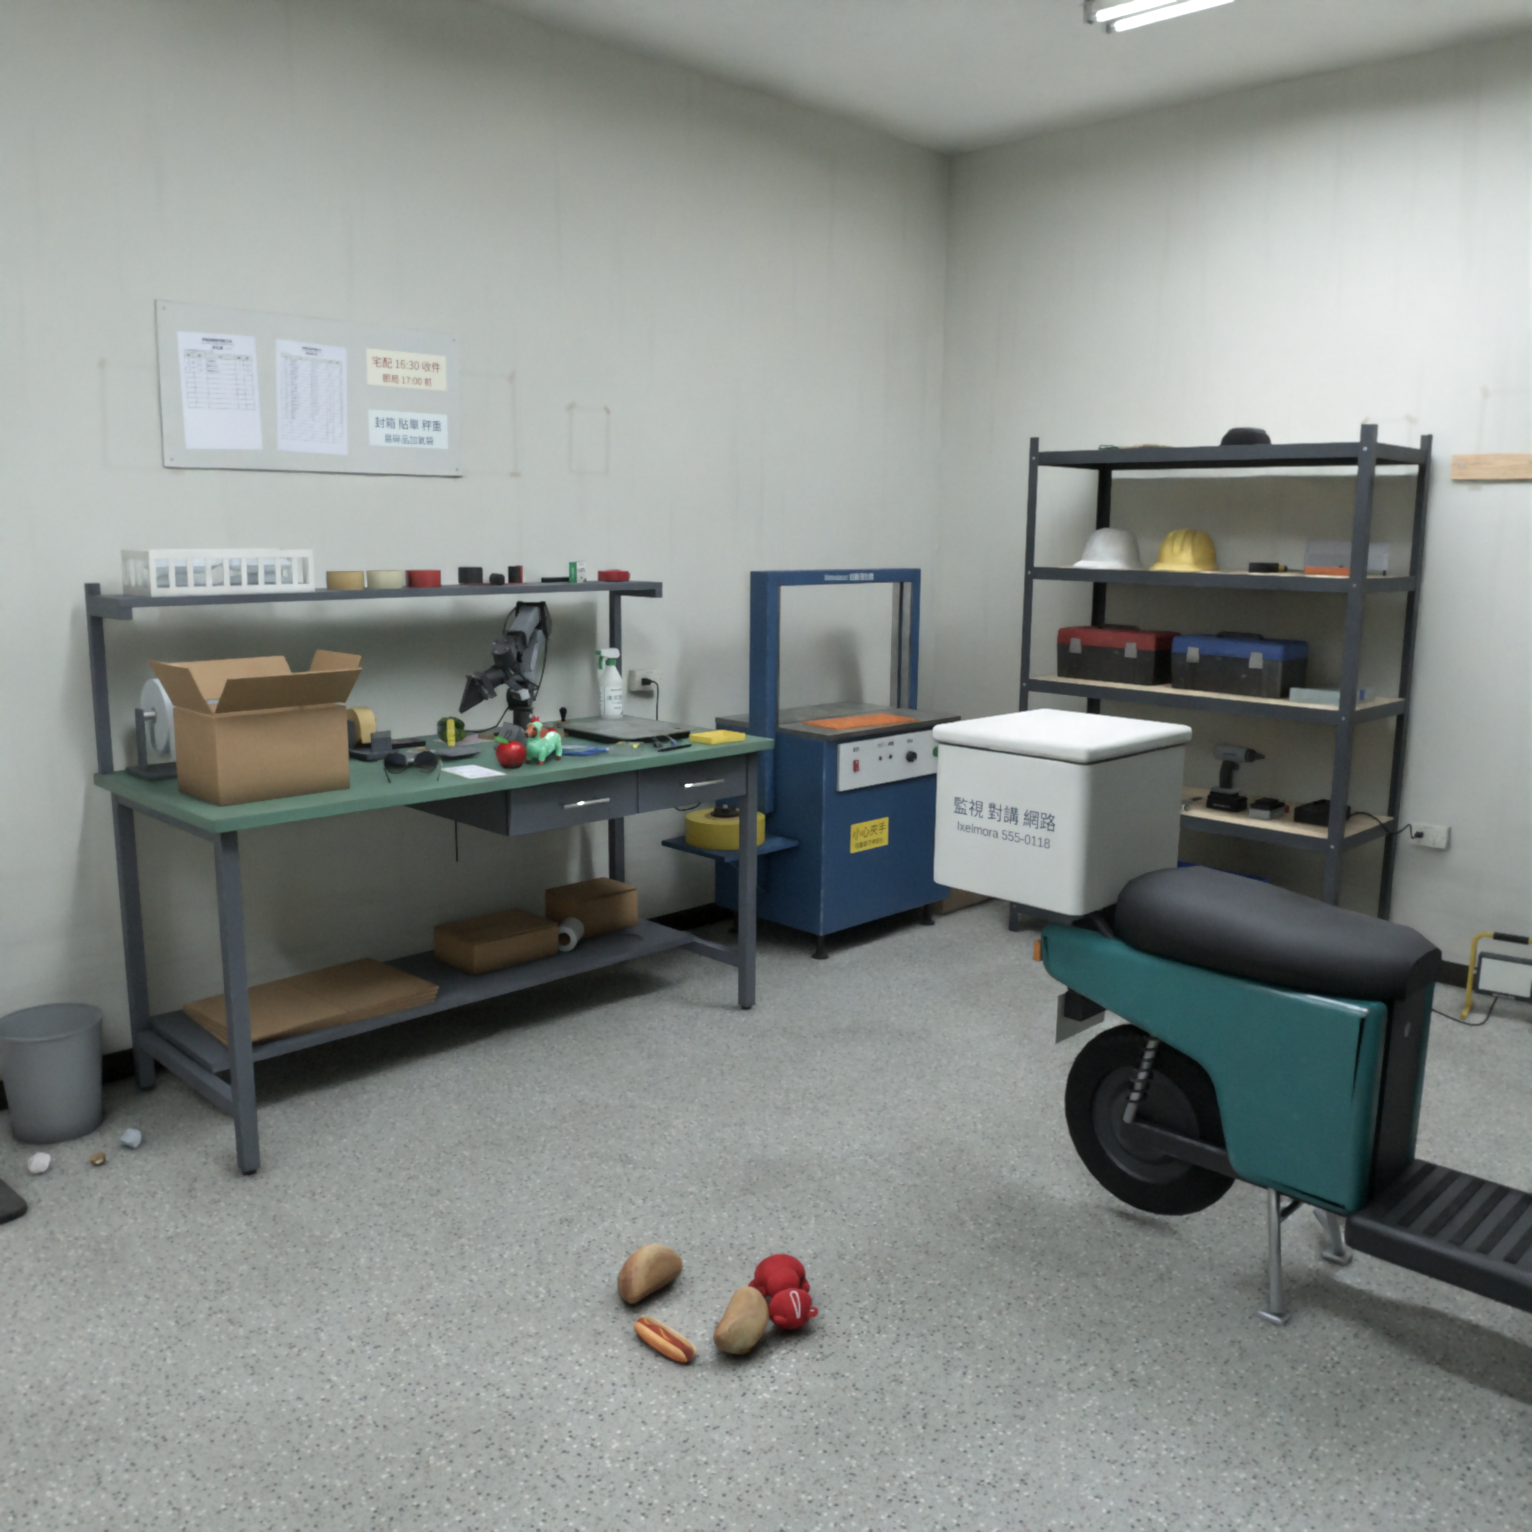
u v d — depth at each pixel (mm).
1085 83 4508
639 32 4092
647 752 3743
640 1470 2091
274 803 3004
